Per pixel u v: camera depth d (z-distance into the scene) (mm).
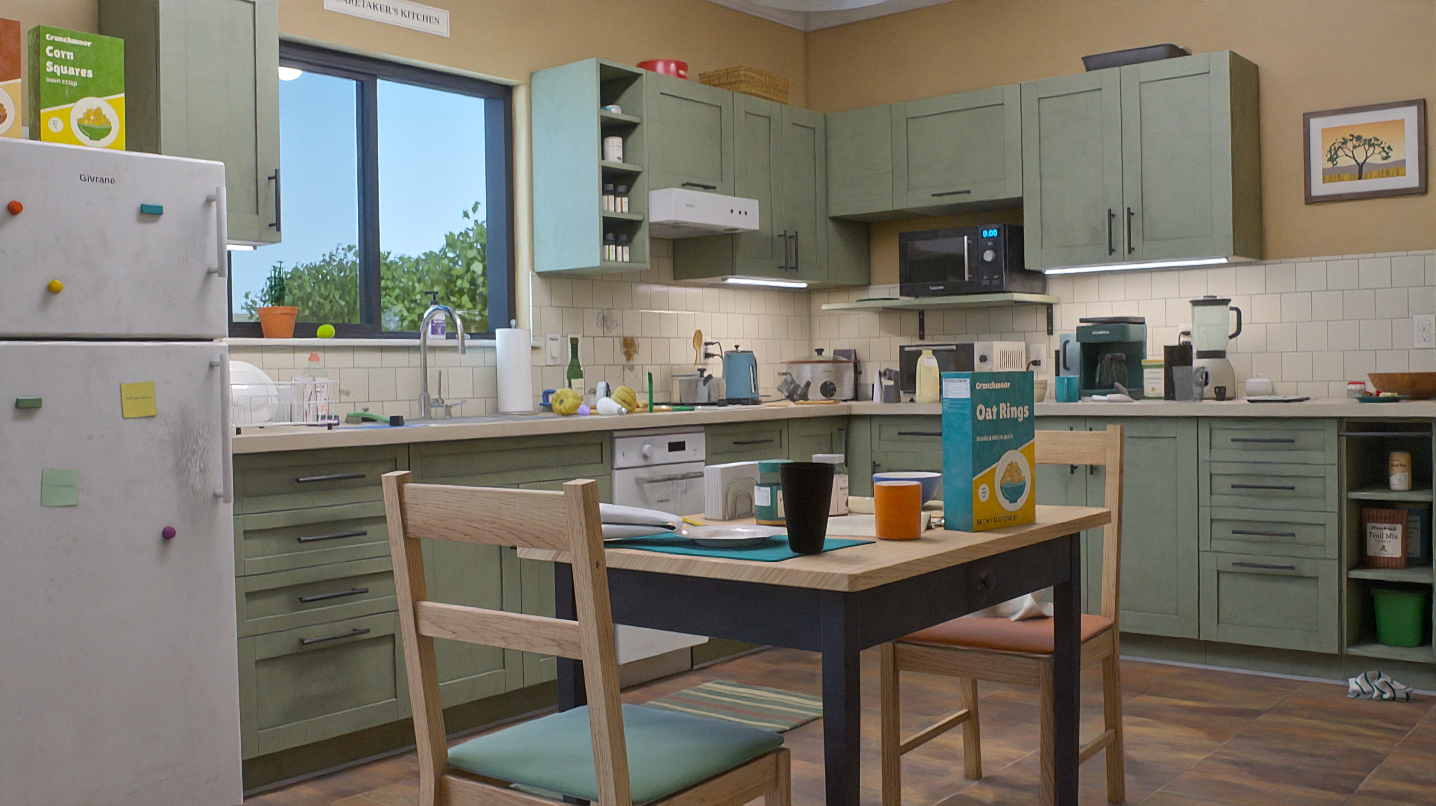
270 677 3266
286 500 3296
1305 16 4668
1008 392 2437
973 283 5115
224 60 3441
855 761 2012
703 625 2167
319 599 3320
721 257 5165
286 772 3362
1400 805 3006
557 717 2199
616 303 5066
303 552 3334
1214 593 4361
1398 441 4496
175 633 2928
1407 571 4090
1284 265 4736
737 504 2680
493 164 4774
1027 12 5356
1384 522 4169
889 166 5408
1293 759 3393
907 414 5120
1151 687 4209
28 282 2678
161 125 3296
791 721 3865
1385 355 4527
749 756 2022
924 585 2187
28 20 3352
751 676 4498
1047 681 2725
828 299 6009
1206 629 4381
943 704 4064
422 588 1985
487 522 1848
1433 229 4425
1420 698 3963
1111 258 4817
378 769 3484
